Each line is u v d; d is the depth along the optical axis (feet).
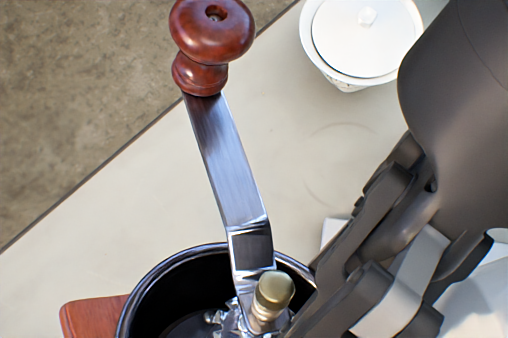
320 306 0.951
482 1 0.794
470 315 1.160
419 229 0.849
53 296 2.385
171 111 2.582
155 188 2.502
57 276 2.403
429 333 0.792
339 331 0.832
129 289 2.403
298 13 2.713
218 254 1.214
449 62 0.815
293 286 1.008
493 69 0.777
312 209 2.508
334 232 2.440
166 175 2.516
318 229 2.490
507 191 0.808
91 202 2.477
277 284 1.004
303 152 2.564
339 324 0.826
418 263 0.834
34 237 2.435
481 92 0.787
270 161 2.549
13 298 2.377
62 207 2.468
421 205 0.850
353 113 2.613
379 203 0.929
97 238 2.444
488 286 1.175
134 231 2.457
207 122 1.140
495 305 1.143
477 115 0.794
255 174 2.533
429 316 0.795
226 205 1.076
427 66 0.841
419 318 0.792
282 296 0.997
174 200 2.493
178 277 1.210
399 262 0.837
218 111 1.154
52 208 2.470
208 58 1.072
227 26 1.077
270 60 2.655
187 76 1.136
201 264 1.216
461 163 0.815
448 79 0.814
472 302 1.170
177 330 1.235
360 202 1.174
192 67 1.129
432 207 0.844
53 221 2.453
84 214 2.465
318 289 0.949
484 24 0.785
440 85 0.821
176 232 2.463
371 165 2.563
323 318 0.831
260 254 1.068
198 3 1.088
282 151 2.561
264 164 2.545
